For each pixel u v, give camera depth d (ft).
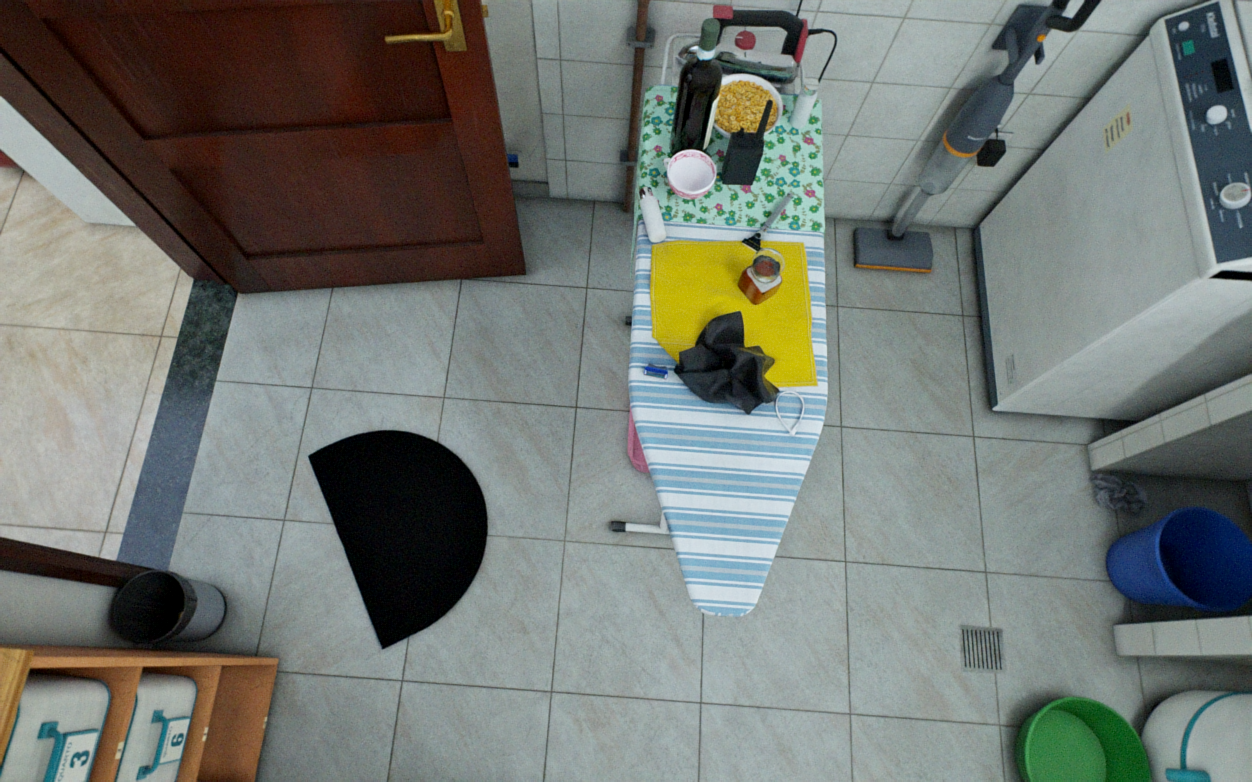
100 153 5.692
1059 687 6.587
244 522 6.891
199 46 4.711
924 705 6.516
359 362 7.416
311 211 6.451
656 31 5.851
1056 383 6.540
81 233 7.806
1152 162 5.292
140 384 7.294
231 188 6.063
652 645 6.625
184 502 6.938
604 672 6.545
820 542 6.948
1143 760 6.075
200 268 7.429
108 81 4.912
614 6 5.656
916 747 6.407
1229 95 4.903
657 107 4.943
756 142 4.409
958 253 7.958
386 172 6.043
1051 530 7.031
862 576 6.857
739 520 4.085
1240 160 4.756
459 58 4.929
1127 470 7.124
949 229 8.049
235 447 7.114
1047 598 6.830
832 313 7.700
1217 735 5.590
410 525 6.885
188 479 7.007
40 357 7.360
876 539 6.968
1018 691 6.569
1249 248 4.588
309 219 6.559
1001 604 6.804
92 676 4.370
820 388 4.340
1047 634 6.729
